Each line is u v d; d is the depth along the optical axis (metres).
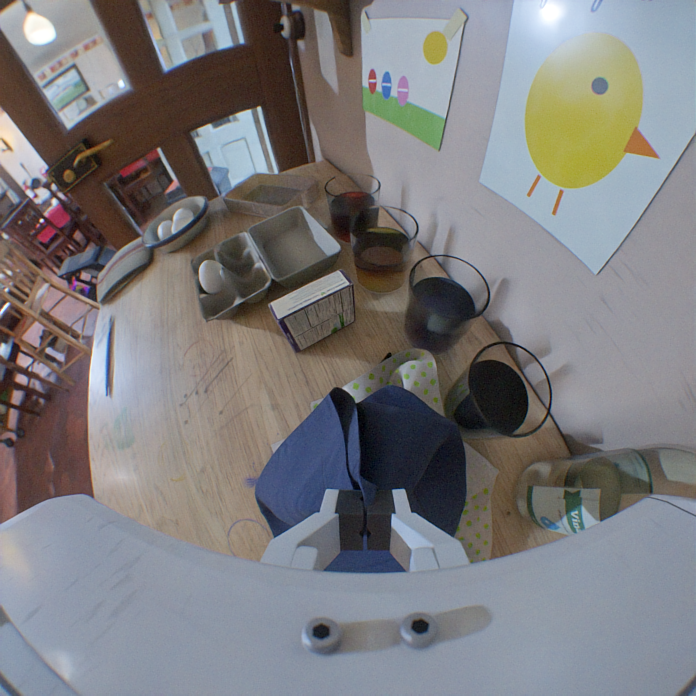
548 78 0.077
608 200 0.097
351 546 0.069
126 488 0.218
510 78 0.101
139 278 0.388
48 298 1.693
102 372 0.297
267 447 0.244
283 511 0.138
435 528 0.057
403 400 0.233
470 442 0.233
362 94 0.269
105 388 0.284
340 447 0.128
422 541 0.054
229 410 0.264
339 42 0.198
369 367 0.278
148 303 0.352
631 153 0.064
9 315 0.663
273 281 0.344
